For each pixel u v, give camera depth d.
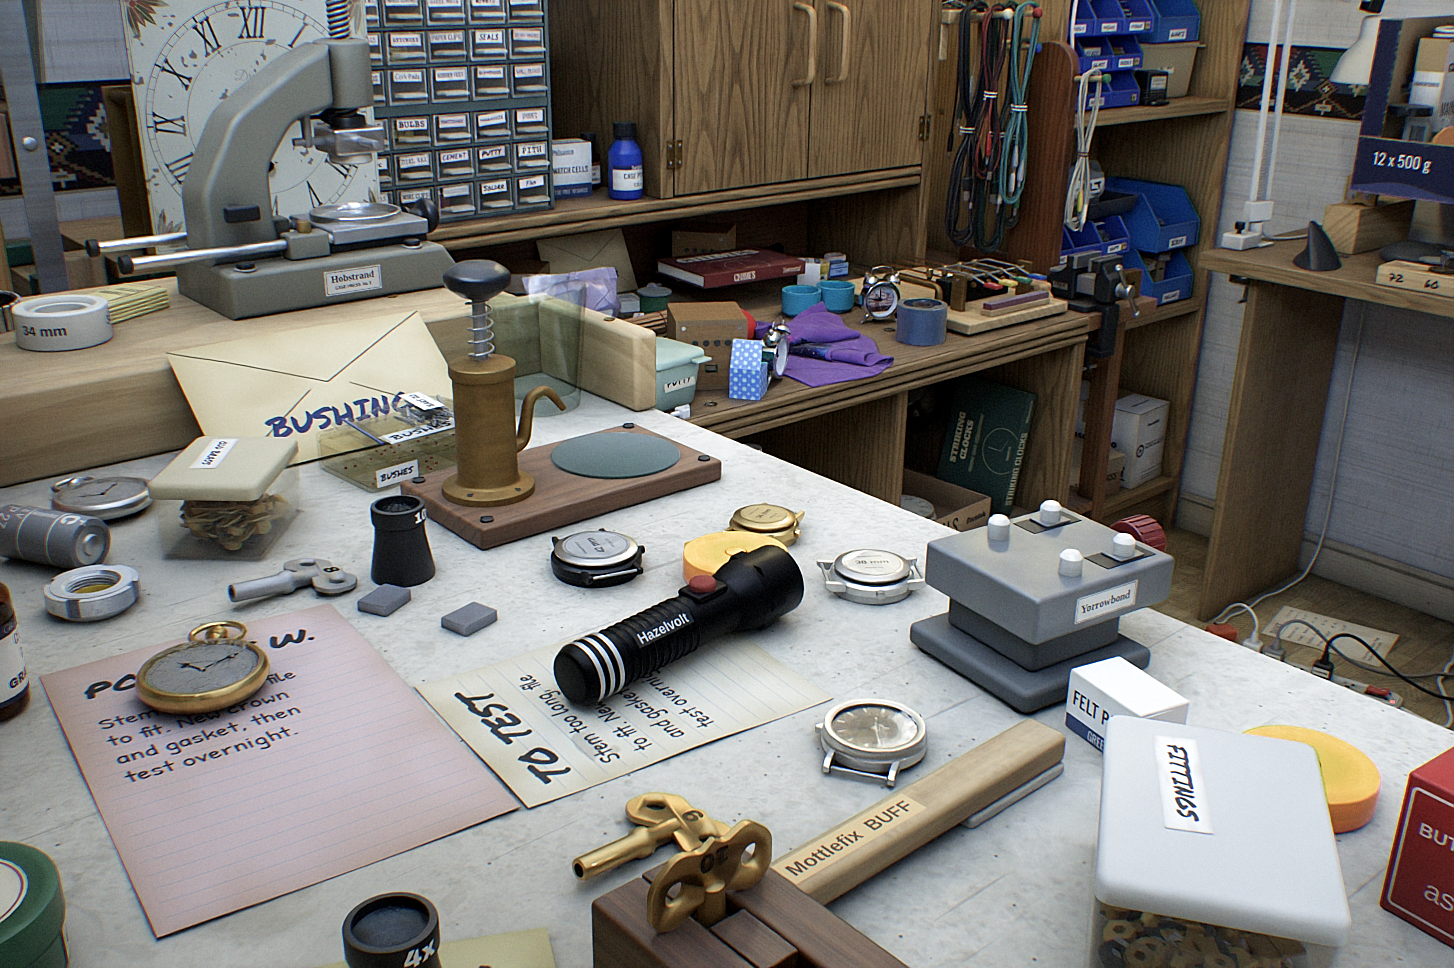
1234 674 0.569
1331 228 2.378
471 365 0.679
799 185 2.042
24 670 0.526
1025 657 0.542
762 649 0.581
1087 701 0.514
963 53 2.151
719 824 0.461
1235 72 2.671
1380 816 0.477
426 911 0.366
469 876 0.439
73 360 0.783
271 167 1.317
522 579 0.643
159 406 0.781
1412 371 2.582
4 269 0.998
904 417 1.872
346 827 0.461
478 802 0.475
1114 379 2.333
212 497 0.643
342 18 0.898
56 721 0.521
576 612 0.612
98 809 0.469
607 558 0.636
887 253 2.311
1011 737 0.490
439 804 0.474
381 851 0.450
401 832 0.459
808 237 2.447
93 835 0.456
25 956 0.374
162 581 0.636
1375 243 2.401
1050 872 0.445
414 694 0.543
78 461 0.760
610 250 2.145
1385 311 2.594
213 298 0.885
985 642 0.561
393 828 0.461
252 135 0.868
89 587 0.616
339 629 0.592
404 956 0.350
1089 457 2.386
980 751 0.481
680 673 0.562
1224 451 2.496
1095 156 2.943
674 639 0.551
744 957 0.349
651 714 0.532
